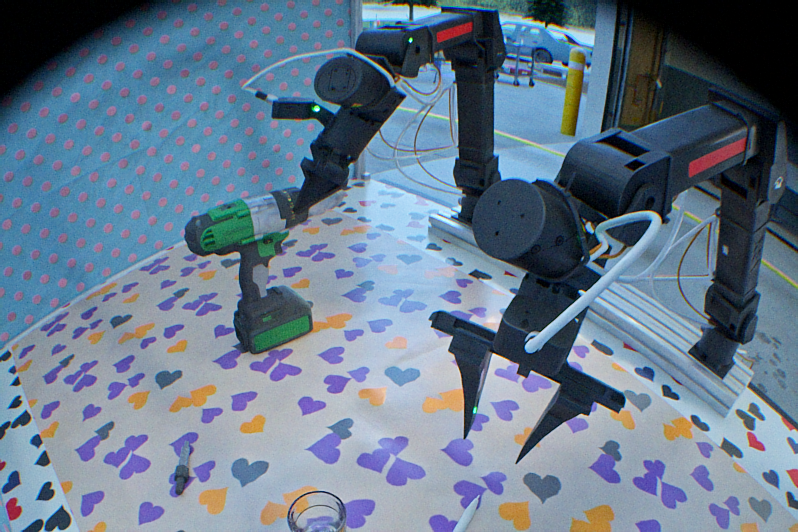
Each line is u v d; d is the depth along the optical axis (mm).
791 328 2108
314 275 815
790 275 2555
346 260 843
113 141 651
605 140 285
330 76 387
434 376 671
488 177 745
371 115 455
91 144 624
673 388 679
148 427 634
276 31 650
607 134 283
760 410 667
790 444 631
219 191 899
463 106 625
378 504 563
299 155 951
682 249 2458
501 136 3566
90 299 833
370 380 666
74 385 690
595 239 304
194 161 804
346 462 594
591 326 750
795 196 3130
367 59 379
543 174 2975
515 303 314
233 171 882
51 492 583
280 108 443
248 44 645
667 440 621
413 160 3018
